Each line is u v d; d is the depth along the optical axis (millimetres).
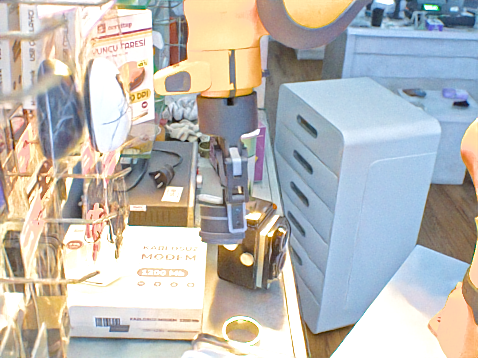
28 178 896
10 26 631
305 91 2132
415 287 1073
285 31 570
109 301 821
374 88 2196
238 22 642
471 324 877
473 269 867
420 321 992
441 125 3211
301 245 2232
